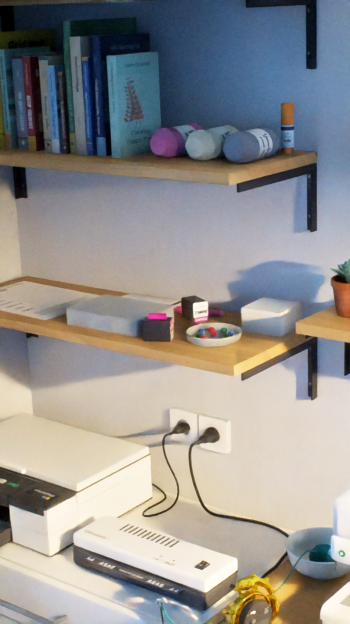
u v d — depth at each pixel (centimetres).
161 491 257.3
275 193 220.9
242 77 219.0
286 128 209.1
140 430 261.0
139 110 215.6
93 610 213.7
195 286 239.7
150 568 213.6
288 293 225.0
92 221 253.9
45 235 264.6
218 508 249.4
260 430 238.4
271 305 219.8
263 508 243.3
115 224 249.7
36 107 225.6
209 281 237.0
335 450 227.4
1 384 273.1
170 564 211.4
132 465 246.8
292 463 235.2
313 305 221.9
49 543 228.2
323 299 220.1
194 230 236.1
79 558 225.4
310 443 230.9
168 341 215.1
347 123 207.1
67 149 221.3
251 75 217.6
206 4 220.0
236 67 219.3
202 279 238.0
